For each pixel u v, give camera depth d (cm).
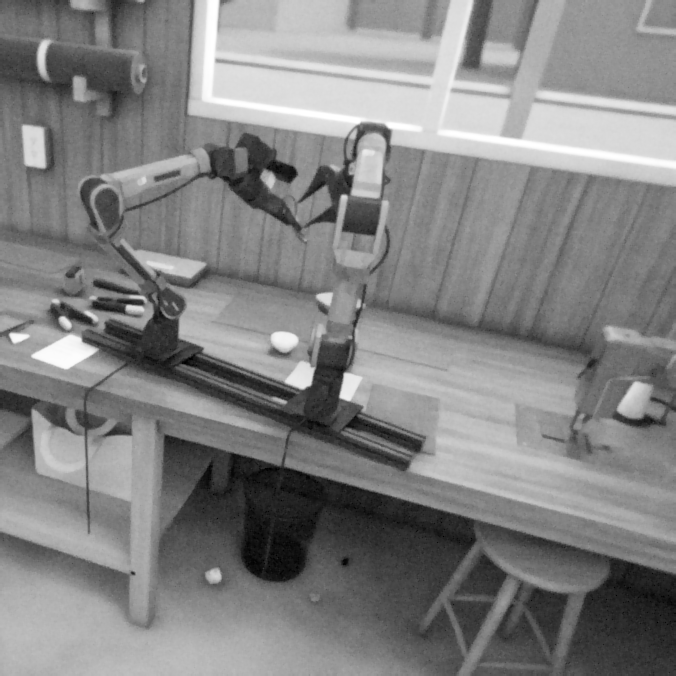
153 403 142.2
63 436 199.8
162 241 216.4
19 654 180.0
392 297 200.1
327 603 205.2
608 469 135.8
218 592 205.2
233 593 205.4
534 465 134.7
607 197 168.4
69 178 216.3
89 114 203.2
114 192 126.3
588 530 122.4
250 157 139.0
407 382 160.8
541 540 158.8
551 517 123.6
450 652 193.3
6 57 189.5
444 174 178.4
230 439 139.8
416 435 135.2
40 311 177.2
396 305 200.9
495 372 169.8
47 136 209.8
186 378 150.0
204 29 181.7
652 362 129.5
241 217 203.4
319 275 204.3
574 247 176.6
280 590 208.1
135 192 130.3
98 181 127.6
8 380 162.5
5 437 225.4
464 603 210.3
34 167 218.6
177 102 192.5
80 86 182.8
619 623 208.8
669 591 218.2
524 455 137.5
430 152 176.8
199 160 133.5
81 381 147.5
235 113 189.6
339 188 142.2
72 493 205.0
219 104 189.8
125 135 202.7
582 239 175.1
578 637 202.4
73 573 206.6
